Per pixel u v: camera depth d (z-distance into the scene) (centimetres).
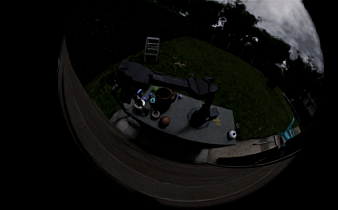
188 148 80.5
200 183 9.2
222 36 992.0
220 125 56.9
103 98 80.7
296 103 428.3
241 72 437.7
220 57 545.4
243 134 113.7
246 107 185.2
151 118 46.2
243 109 175.6
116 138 26.4
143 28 221.4
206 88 29.3
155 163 23.5
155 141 75.6
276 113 199.3
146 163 17.7
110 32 107.9
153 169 14.3
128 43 188.9
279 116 183.5
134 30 186.1
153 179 6.7
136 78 17.7
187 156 69.5
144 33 243.3
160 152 64.8
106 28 86.7
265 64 1009.7
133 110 44.7
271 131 115.4
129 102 22.2
